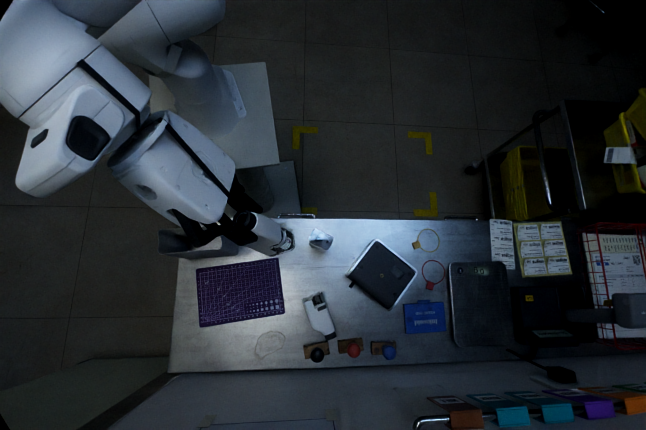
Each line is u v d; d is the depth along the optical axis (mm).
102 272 1515
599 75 2148
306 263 748
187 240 725
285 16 1972
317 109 1845
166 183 263
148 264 1547
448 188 1822
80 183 1600
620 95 2129
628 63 2206
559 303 763
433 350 734
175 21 471
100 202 1589
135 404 506
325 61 1928
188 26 488
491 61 2071
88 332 1450
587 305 770
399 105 1913
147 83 1766
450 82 1995
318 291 736
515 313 768
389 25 2045
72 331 1443
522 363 734
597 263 817
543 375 617
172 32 483
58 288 1478
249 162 791
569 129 1094
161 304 1512
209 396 544
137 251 1555
